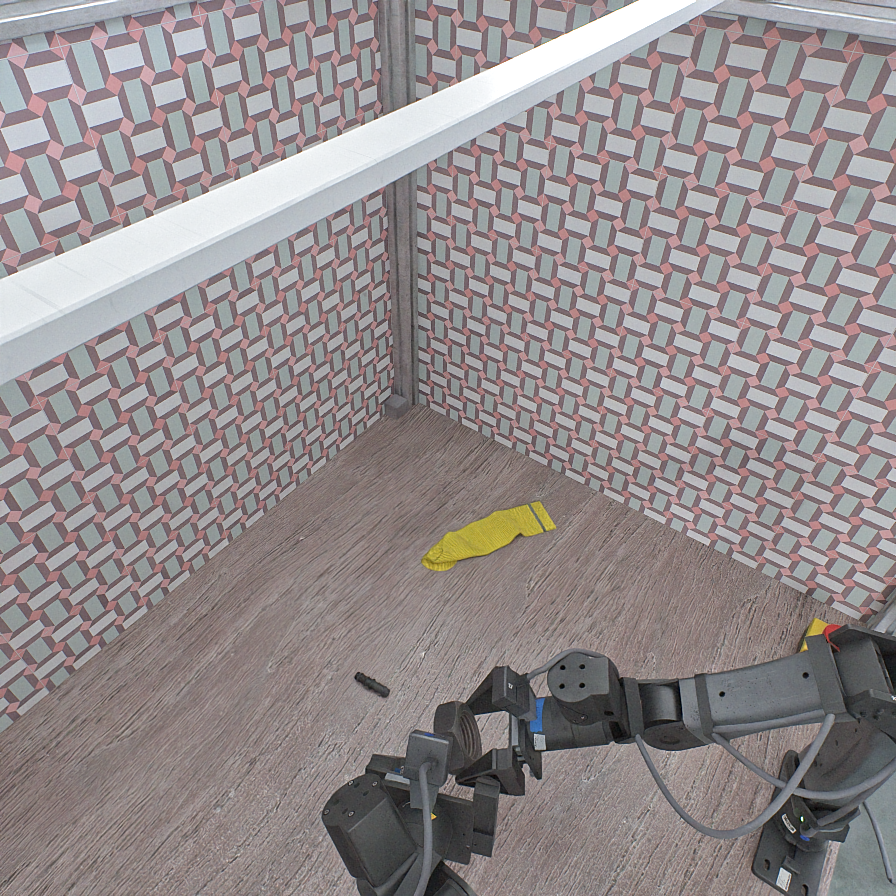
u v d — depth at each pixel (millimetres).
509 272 1208
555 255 1132
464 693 1080
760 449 1115
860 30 720
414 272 1330
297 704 1061
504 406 1413
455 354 1411
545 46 484
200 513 1174
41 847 920
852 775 779
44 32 653
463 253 1245
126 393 943
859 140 806
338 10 968
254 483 1262
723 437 1143
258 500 1294
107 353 893
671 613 1194
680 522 1309
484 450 1469
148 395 976
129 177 818
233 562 1246
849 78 780
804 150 842
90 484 960
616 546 1294
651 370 1150
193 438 1084
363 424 1490
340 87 1029
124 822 942
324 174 326
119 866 906
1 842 924
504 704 798
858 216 849
